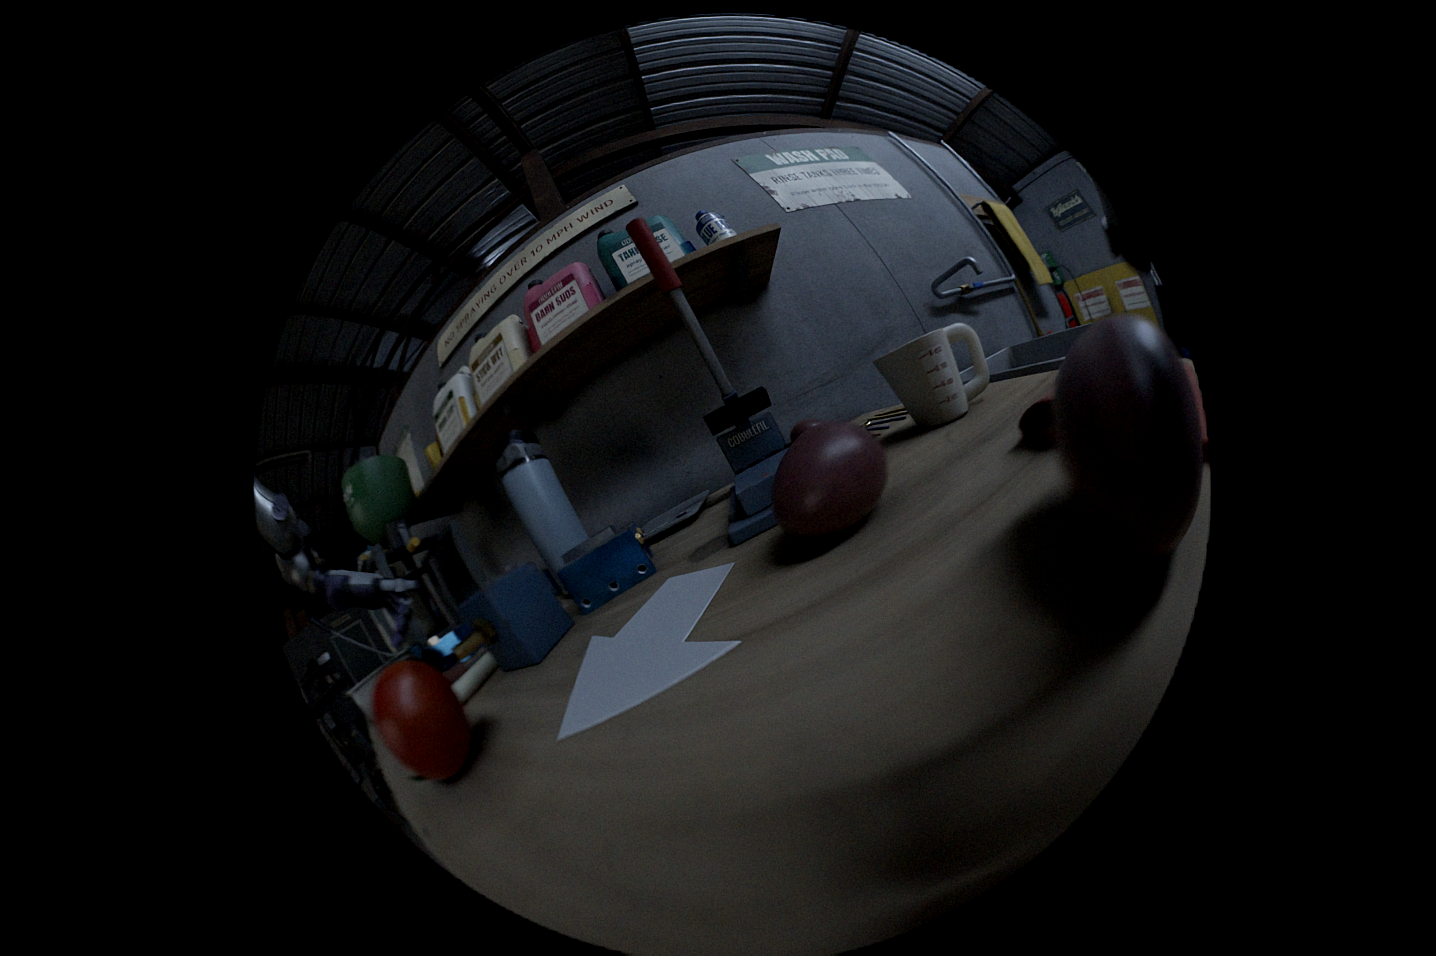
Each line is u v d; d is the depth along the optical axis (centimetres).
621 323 43.7
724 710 6.2
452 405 42.3
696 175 45.7
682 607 14.0
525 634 14.3
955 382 17.0
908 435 22.3
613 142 65.1
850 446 11.0
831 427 11.9
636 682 8.9
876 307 54.1
